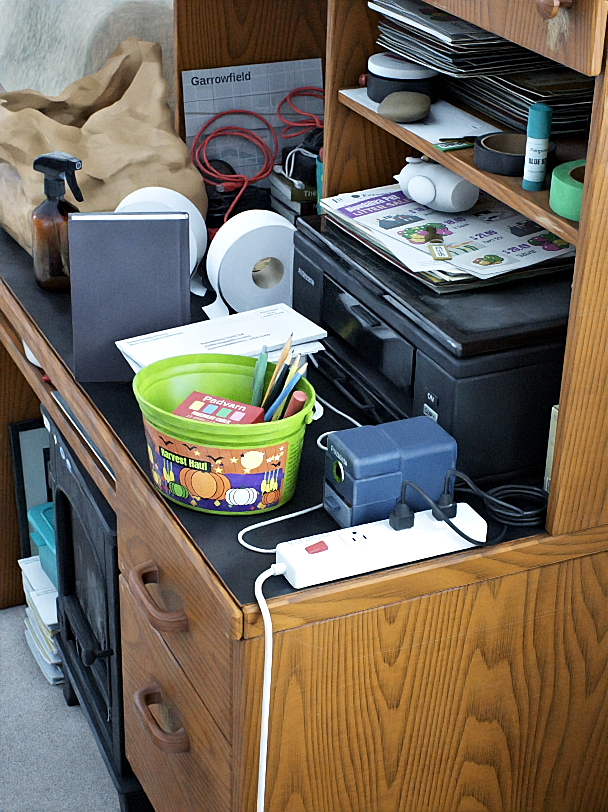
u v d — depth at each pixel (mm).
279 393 1781
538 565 1714
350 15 1987
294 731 1669
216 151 2595
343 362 2041
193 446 1684
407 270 1866
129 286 1958
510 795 1867
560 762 1880
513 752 1835
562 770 1888
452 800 1826
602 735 1891
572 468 1672
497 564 1687
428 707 1741
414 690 1720
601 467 1690
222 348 1896
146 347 1894
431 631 1691
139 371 1763
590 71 1462
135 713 1892
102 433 1900
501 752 1826
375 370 1949
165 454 1717
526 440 1796
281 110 2622
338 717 1688
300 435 1715
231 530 1703
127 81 2508
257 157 2631
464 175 1763
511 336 1726
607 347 1617
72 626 2445
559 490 1678
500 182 1703
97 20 3011
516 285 1853
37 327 2166
